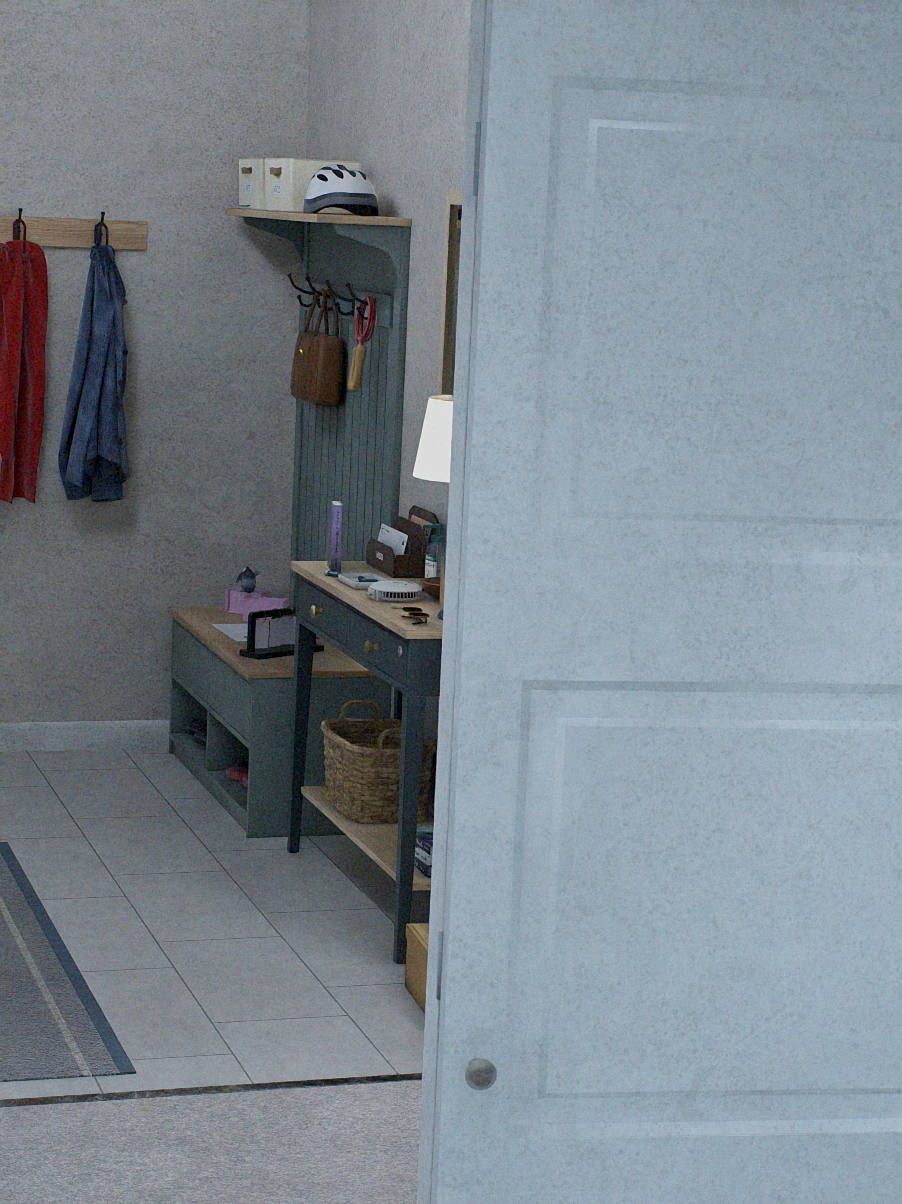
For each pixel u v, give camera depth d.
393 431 7.044
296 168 7.219
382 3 7.214
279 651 7.261
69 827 7.126
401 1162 4.759
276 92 7.974
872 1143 2.633
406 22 6.993
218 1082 5.141
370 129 7.336
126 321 7.947
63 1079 5.117
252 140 7.975
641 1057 2.577
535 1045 2.562
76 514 7.997
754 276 2.467
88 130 7.816
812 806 2.565
